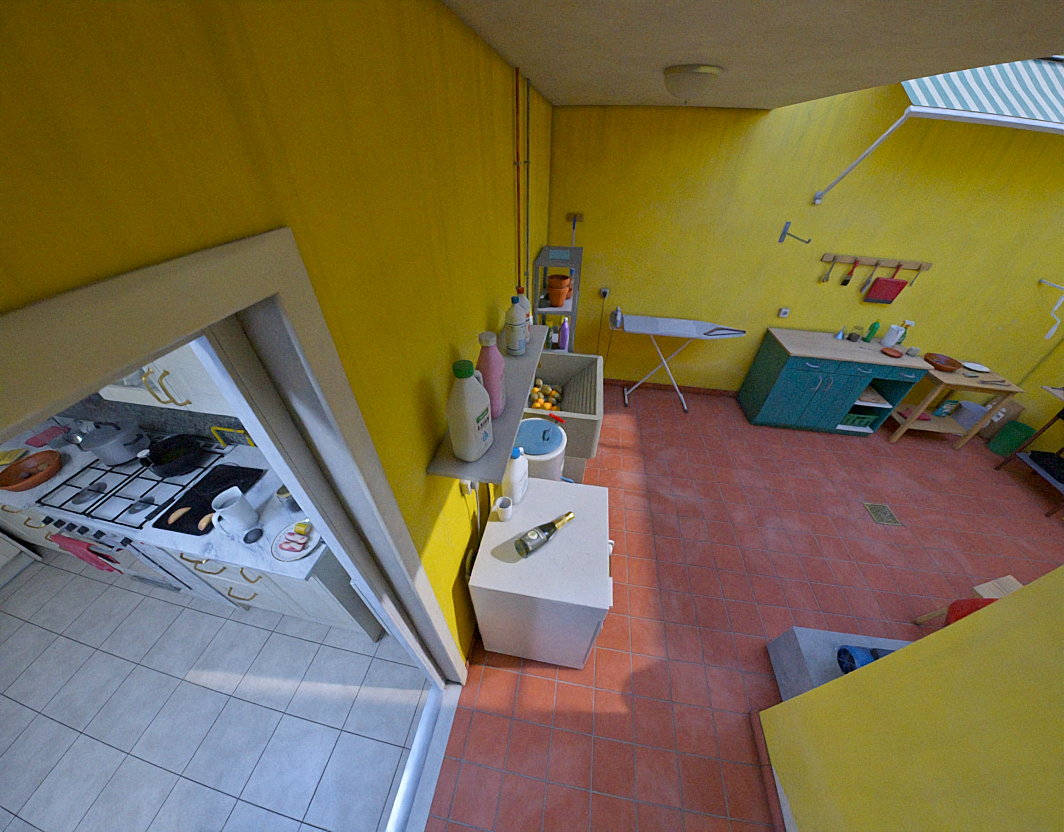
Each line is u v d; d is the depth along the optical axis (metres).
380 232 0.640
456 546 1.375
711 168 2.555
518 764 1.503
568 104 2.423
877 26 0.746
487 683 1.751
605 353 3.733
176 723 1.576
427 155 0.775
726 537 2.416
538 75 1.497
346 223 0.546
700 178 2.609
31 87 0.204
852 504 2.628
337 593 1.503
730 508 2.613
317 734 1.573
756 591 2.112
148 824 1.297
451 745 1.554
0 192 0.201
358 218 0.573
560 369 2.859
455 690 1.725
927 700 0.855
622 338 3.587
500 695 1.710
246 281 0.379
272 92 0.385
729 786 1.430
